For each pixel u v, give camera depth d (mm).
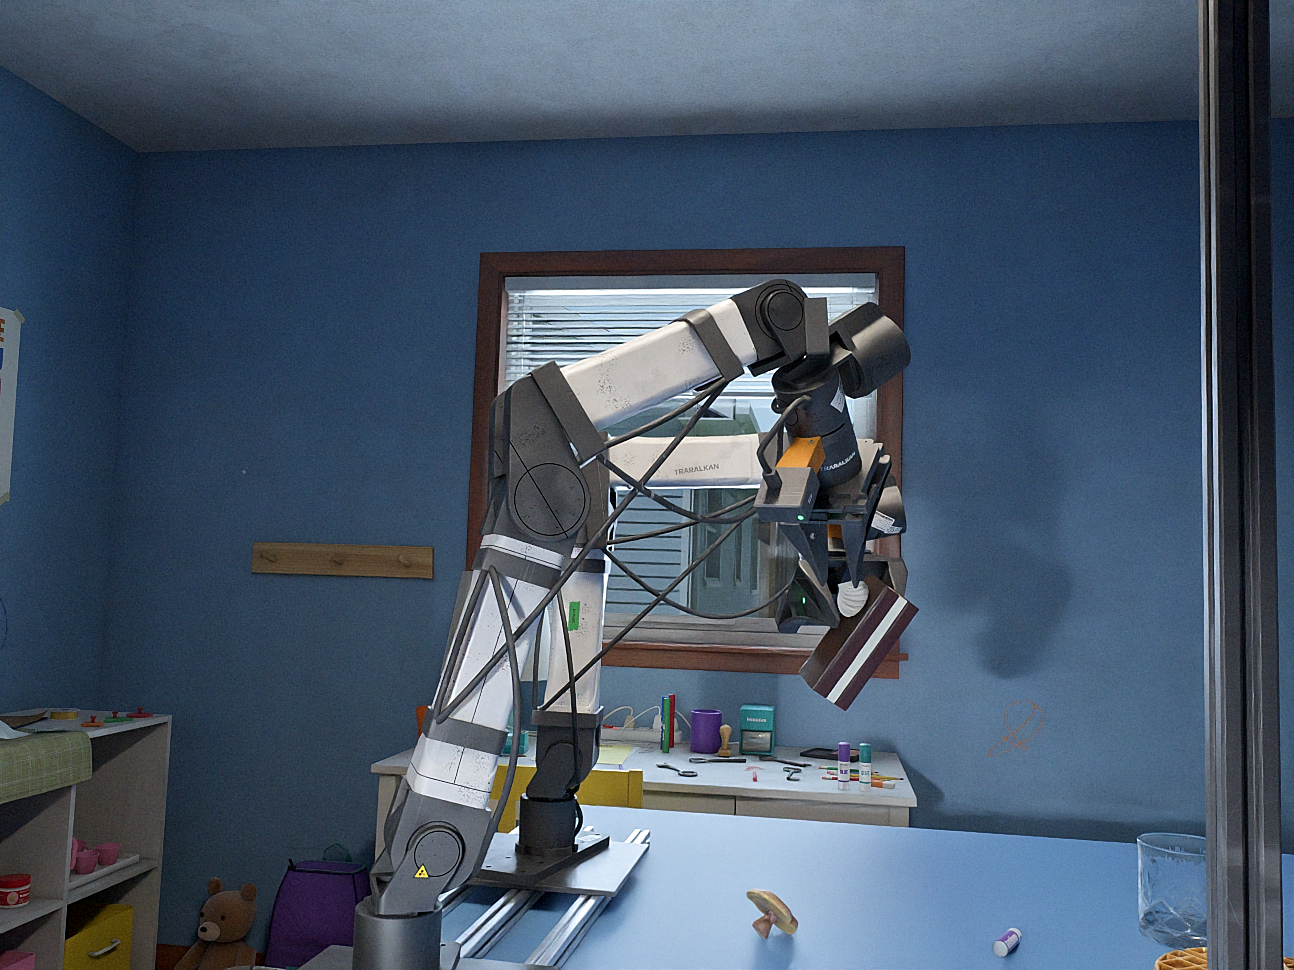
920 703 2838
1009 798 2784
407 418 3121
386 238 3178
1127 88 2697
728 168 3040
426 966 767
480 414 3077
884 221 2961
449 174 3166
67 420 3038
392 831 775
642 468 1187
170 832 3121
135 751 2875
